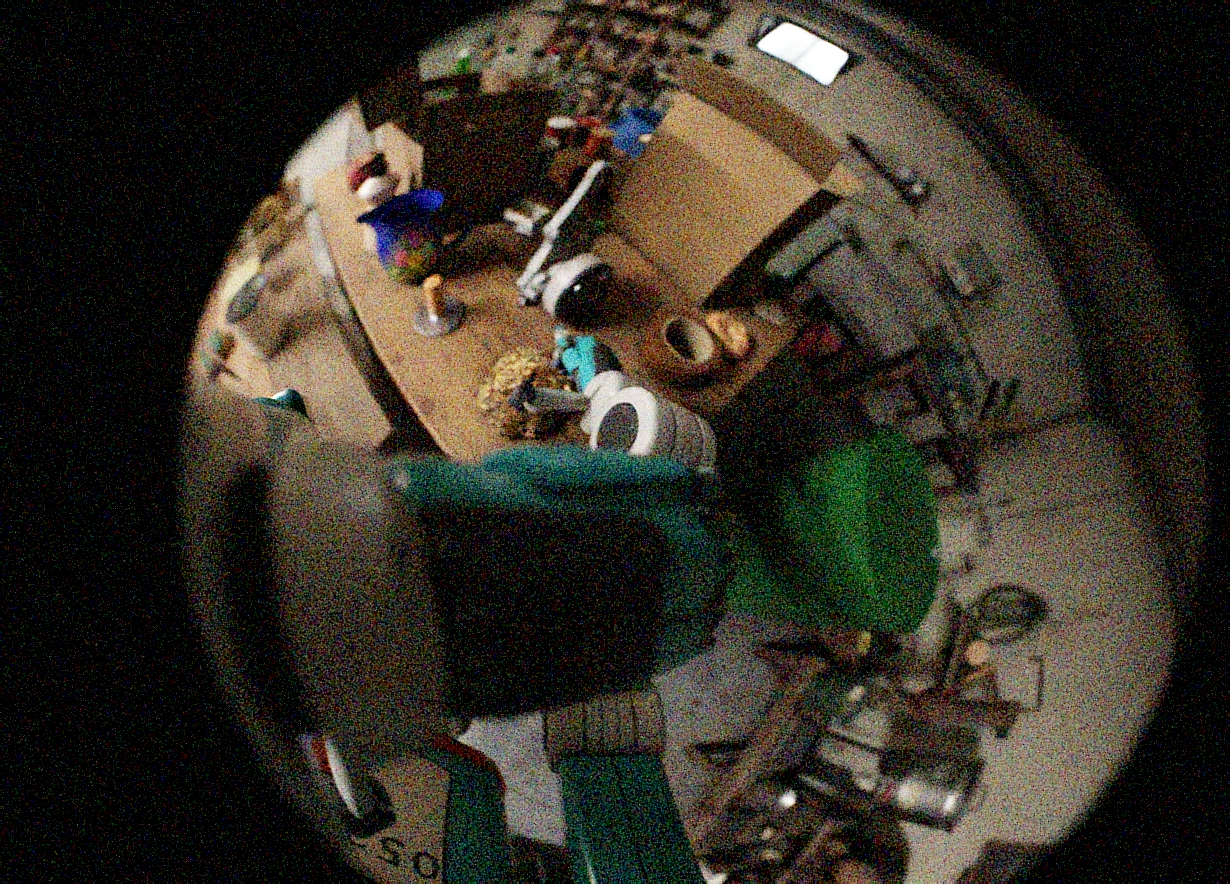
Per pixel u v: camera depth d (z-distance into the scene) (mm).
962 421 1577
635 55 791
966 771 479
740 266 426
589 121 399
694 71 146
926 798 493
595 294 347
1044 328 1062
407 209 181
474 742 720
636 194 381
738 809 780
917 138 745
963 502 1863
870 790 884
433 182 184
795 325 673
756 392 1818
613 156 517
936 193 993
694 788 1091
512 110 186
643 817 98
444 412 281
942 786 490
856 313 1594
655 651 52
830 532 683
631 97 1231
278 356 154
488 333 320
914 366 1589
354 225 182
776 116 176
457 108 96
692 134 260
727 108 203
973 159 614
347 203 156
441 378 282
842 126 954
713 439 196
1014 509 1414
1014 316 1201
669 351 398
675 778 1067
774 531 845
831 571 676
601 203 458
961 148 606
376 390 789
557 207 403
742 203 327
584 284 321
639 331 439
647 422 156
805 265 1629
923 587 757
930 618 1478
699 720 1211
